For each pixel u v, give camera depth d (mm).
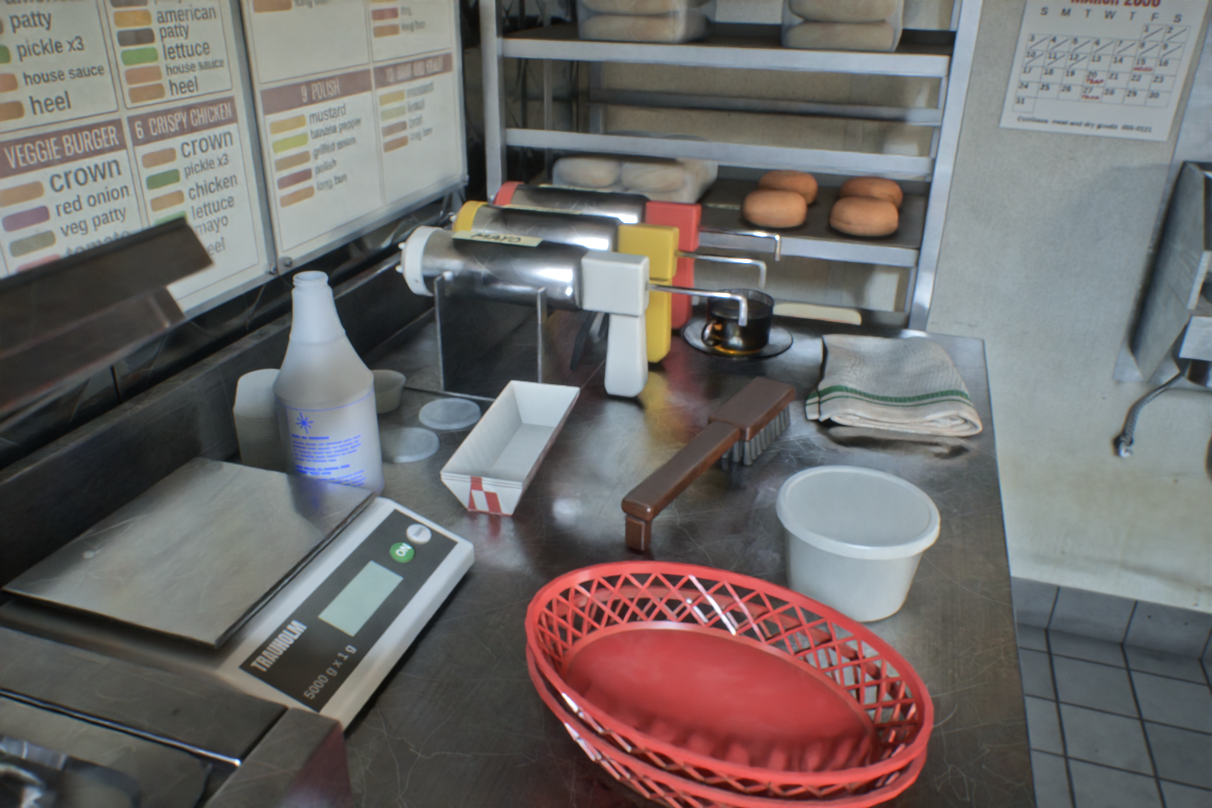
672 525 834
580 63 1819
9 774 415
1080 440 1935
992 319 1891
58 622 629
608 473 916
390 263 1187
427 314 1257
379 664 638
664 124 1935
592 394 1079
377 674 637
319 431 787
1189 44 1598
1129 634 2076
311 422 783
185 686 475
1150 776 1750
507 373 1120
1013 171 1767
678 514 851
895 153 1819
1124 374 1853
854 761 562
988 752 601
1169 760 1785
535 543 807
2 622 639
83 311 307
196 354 914
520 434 973
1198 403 1834
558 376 1079
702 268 2038
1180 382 1827
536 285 1001
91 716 456
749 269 2006
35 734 445
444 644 688
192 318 902
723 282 2036
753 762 561
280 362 991
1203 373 1575
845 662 676
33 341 289
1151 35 1609
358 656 634
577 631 652
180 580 652
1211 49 1592
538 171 1692
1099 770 1761
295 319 774
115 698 466
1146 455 1906
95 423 781
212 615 618
